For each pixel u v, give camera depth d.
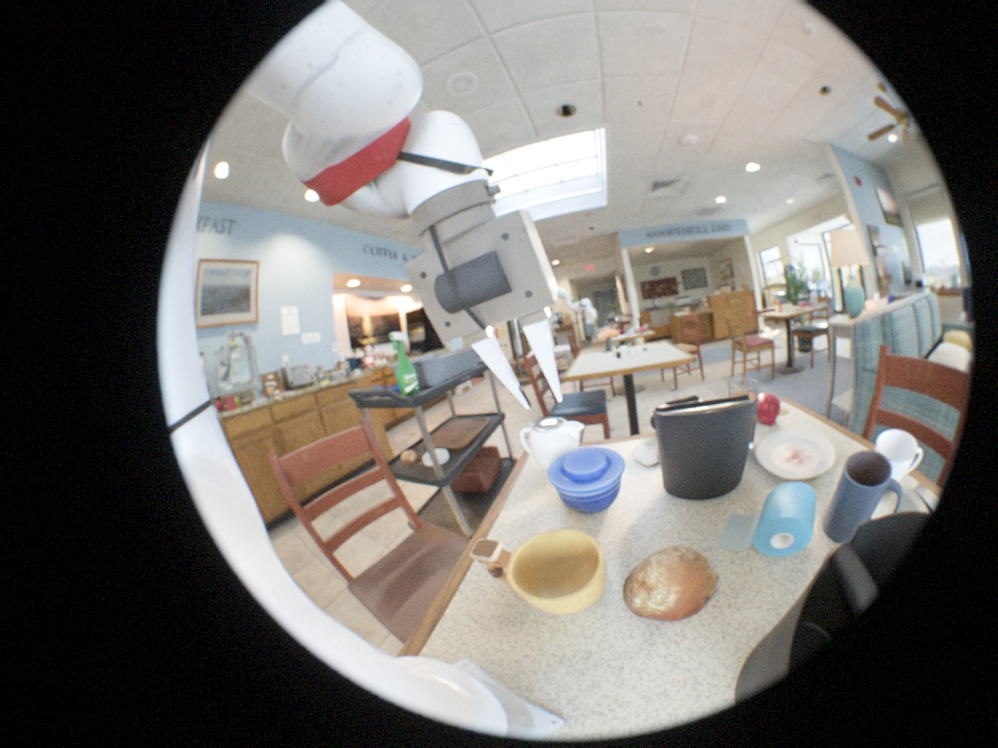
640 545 0.247
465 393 4.484
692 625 0.100
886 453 0.110
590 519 0.323
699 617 0.107
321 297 1.854
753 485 0.281
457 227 0.168
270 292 1.170
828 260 4.270
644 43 0.761
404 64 0.065
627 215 4.116
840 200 2.306
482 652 0.089
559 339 7.987
